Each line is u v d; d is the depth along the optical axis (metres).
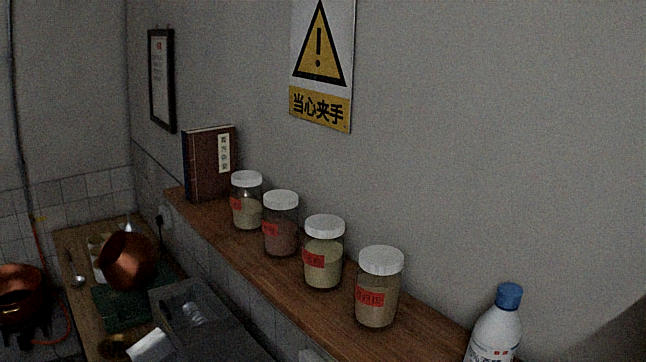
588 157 0.473
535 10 0.488
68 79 1.971
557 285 0.534
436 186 0.687
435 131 0.667
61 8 1.822
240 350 1.146
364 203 0.834
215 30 1.207
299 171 0.990
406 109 0.706
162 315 1.141
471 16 0.569
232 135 1.125
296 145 0.980
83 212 2.221
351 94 0.800
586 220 0.488
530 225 0.559
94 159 2.192
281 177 1.056
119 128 2.237
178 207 1.106
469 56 0.588
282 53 0.957
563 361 0.533
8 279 1.912
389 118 0.741
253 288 1.302
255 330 1.366
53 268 2.171
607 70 0.429
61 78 1.945
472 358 0.509
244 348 1.153
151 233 2.203
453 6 0.588
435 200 0.693
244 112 1.146
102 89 2.110
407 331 0.675
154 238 2.155
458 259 0.675
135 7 1.886
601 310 0.479
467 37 0.583
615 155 0.442
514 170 0.567
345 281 0.814
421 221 0.726
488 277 0.631
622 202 0.442
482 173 0.612
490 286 0.630
